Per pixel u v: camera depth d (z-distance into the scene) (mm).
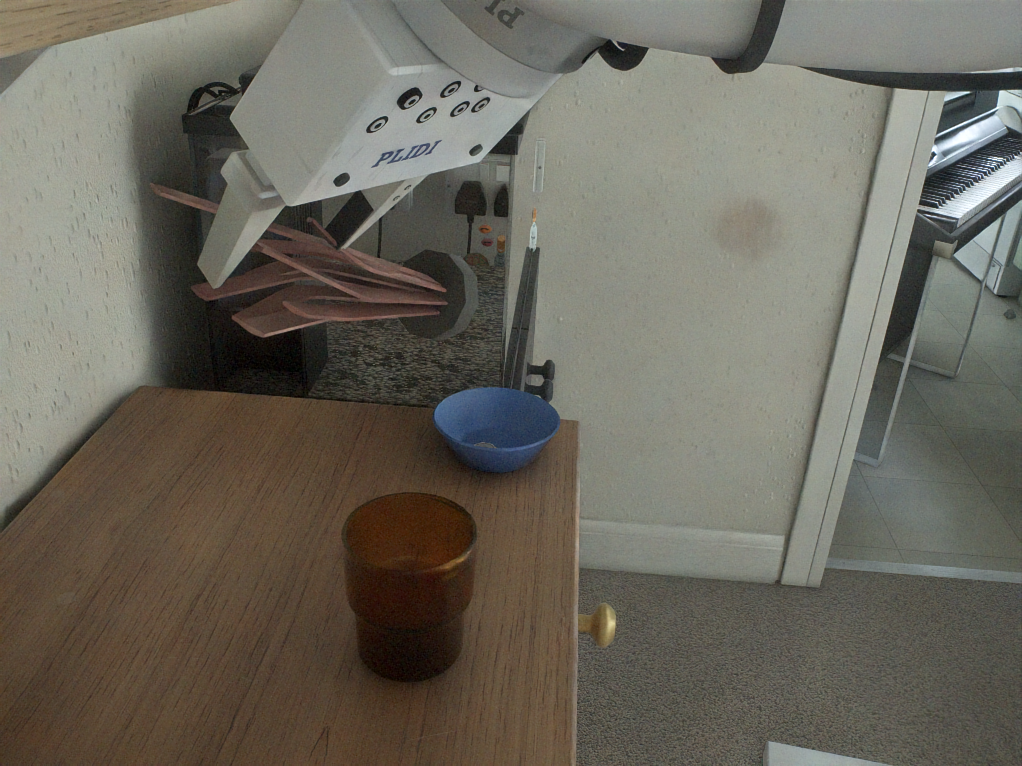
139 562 645
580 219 1606
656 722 1569
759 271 1626
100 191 808
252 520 696
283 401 864
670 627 1784
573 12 219
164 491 723
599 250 1629
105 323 837
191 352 1045
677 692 1633
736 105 1500
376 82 270
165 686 545
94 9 284
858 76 311
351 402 869
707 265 1628
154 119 903
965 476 2341
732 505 1853
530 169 1176
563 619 616
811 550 1871
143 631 584
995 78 319
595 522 1885
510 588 642
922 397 2732
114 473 742
